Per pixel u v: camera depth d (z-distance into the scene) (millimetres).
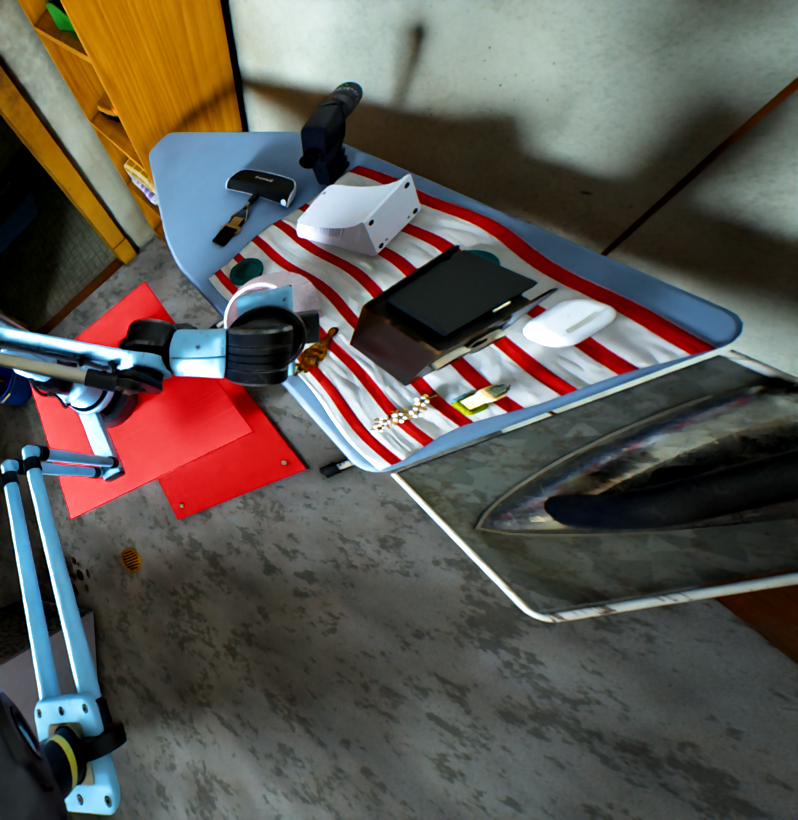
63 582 279
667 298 325
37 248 2625
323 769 926
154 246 1833
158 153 848
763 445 259
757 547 275
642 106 333
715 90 293
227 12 730
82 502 701
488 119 450
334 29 550
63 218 2495
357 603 967
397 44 485
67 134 1286
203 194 722
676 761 635
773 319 351
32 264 2612
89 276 2126
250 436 1257
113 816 1237
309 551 1067
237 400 1322
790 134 277
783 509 251
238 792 1029
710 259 361
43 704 239
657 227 380
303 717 979
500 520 346
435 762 810
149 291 731
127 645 1366
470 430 386
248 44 740
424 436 408
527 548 347
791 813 566
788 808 568
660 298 328
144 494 1490
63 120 1243
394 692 880
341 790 895
